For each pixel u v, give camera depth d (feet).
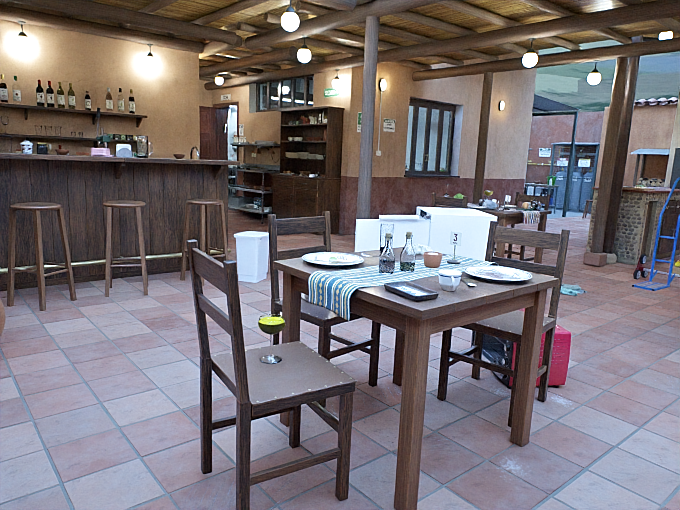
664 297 16.411
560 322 13.276
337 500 6.001
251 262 15.820
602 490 6.408
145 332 11.209
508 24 18.034
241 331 4.912
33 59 19.156
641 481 6.630
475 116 31.908
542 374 8.684
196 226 17.074
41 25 18.861
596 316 13.965
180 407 8.005
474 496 6.183
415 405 5.531
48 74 19.542
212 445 7.010
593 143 44.430
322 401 8.137
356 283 6.077
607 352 11.251
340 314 6.007
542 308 6.990
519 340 7.581
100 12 17.221
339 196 26.597
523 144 35.865
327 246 9.506
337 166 26.176
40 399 8.063
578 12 17.120
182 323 11.899
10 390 8.313
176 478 6.272
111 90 21.047
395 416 8.026
